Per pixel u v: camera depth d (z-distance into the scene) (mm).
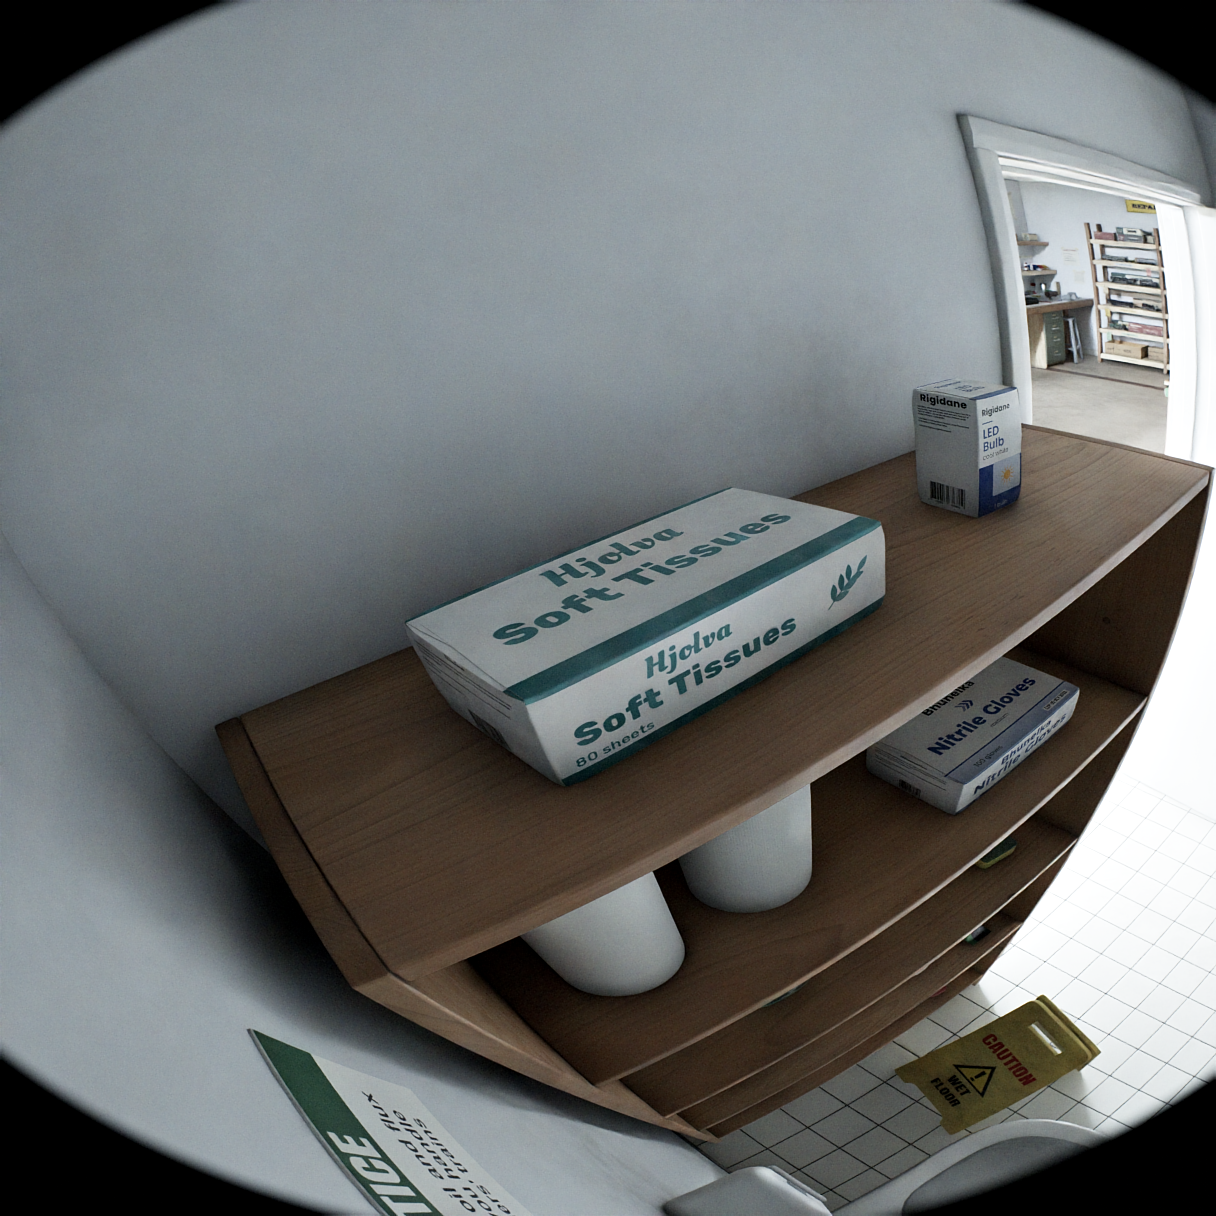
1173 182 828
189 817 364
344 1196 111
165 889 244
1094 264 6186
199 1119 106
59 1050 88
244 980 235
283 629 436
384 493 435
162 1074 115
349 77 285
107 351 306
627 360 482
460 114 334
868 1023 1021
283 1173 105
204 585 396
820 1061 959
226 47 232
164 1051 128
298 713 432
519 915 272
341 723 416
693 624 344
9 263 246
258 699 444
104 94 214
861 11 409
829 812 699
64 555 339
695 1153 960
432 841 318
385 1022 361
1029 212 6645
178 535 375
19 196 226
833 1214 466
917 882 591
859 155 495
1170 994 1177
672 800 324
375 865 306
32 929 125
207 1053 148
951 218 585
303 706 439
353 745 395
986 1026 996
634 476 528
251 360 355
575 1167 325
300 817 342
